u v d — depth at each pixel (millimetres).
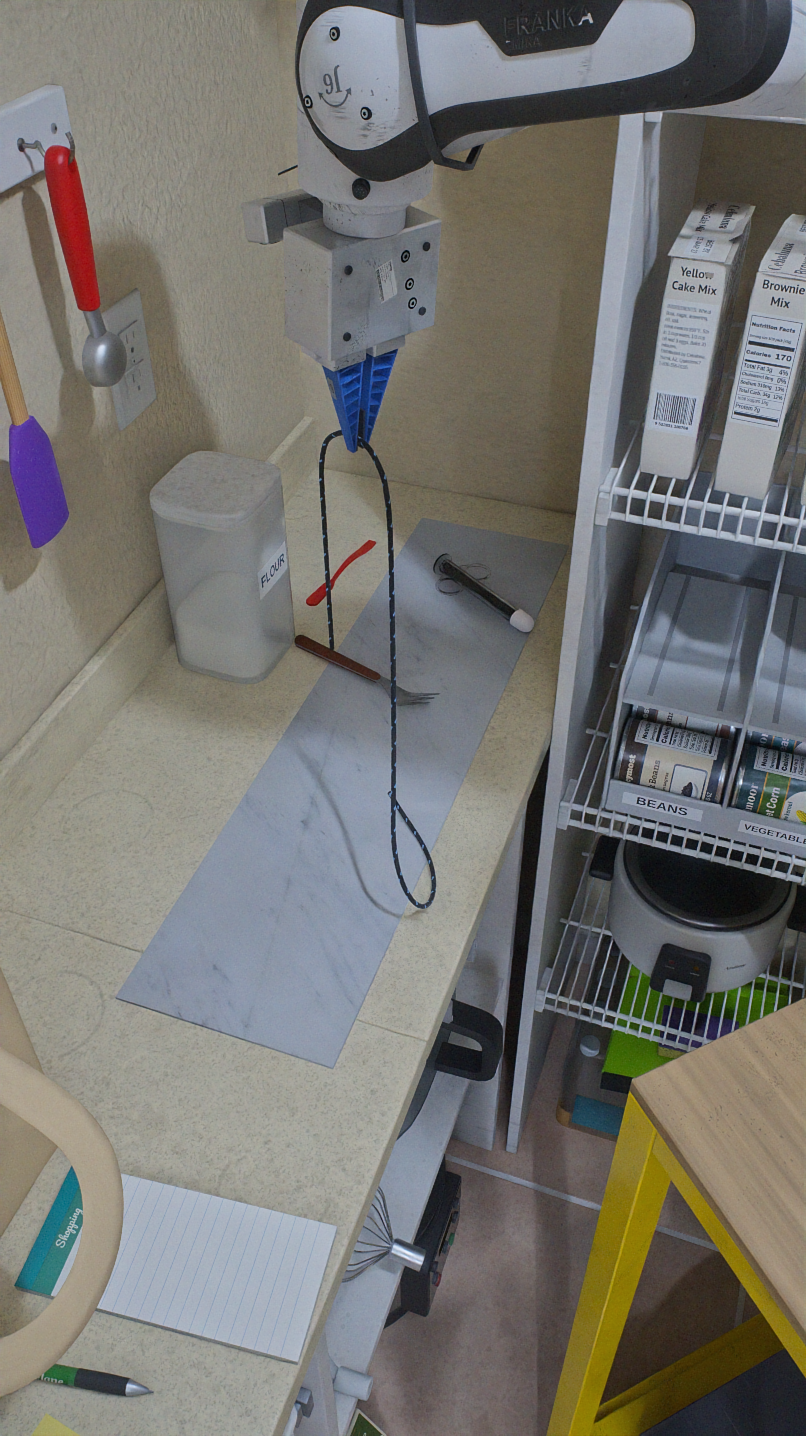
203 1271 784
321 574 1398
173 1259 790
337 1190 832
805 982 1525
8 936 1001
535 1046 1699
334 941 991
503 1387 1566
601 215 1248
